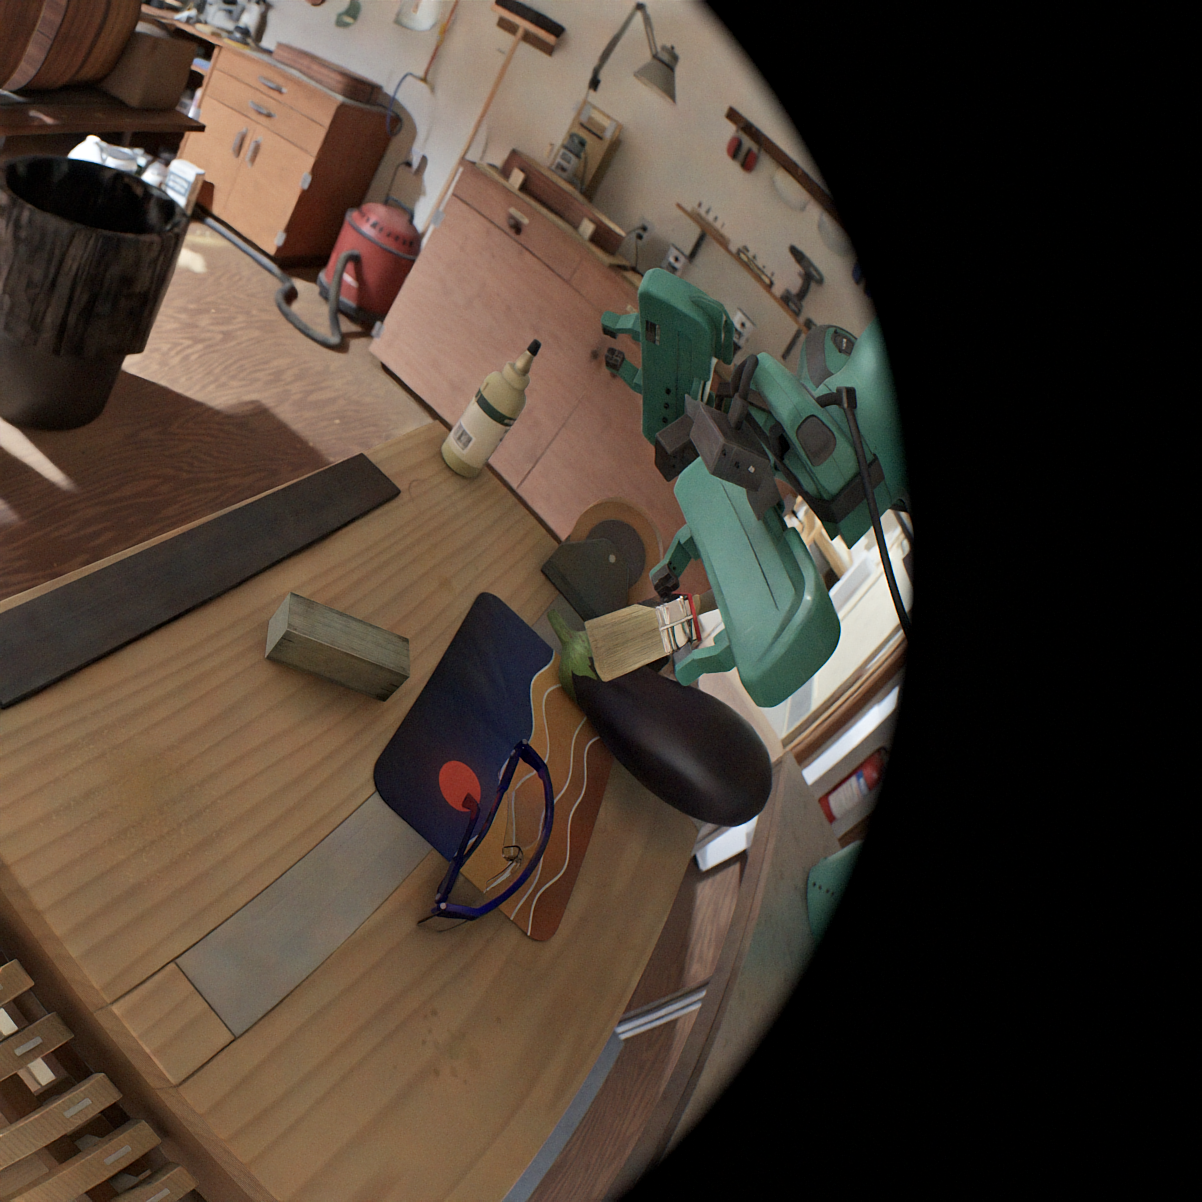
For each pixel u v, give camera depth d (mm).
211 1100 324
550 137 2097
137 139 3418
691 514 375
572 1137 939
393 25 2386
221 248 2925
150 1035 345
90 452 1877
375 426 2334
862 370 216
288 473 2034
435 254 2174
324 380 2429
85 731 460
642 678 515
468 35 2151
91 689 480
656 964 1252
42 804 422
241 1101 326
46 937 387
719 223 1664
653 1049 1086
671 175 1751
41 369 1739
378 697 530
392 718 524
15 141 3232
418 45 2348
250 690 510
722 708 464
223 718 490
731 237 1644
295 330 2610
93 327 1622
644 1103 983
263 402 2230
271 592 574
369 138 2574
